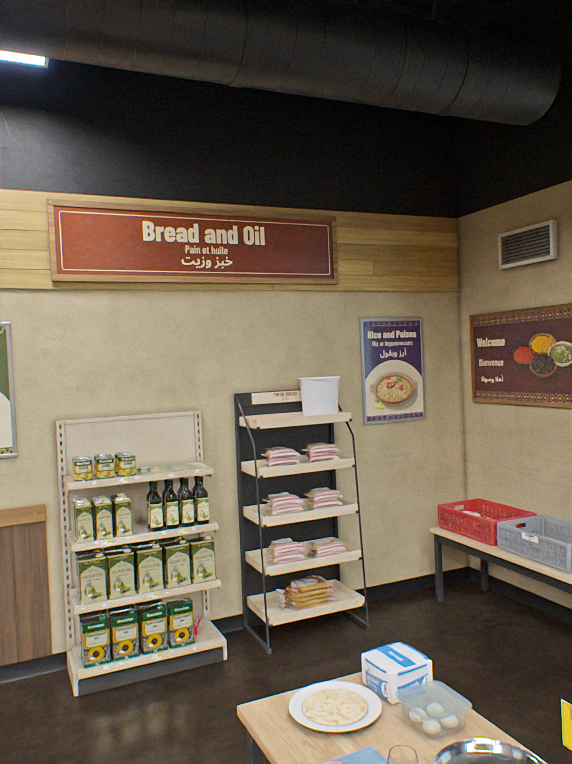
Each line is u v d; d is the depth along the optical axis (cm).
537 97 358.6
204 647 390.4
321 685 201.2
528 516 439.0
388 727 181.4
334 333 474.3
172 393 425.7
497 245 478.6
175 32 274.9
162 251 418.4
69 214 395.0
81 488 367.2
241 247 440.4
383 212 490.2
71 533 388.4
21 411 388.5
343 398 478.0
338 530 477.6
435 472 512.6
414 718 182.7
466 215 507.8
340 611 469.8
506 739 173.9
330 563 428.8
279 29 290.2
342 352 477.2
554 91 360.1
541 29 432.5
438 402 513.0
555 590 445.2
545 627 430.0
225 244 435.7
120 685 374.4
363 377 483.4
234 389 443.2
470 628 432.6
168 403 424.7
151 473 388.4
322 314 470.1
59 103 395.4
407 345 499.7
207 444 435.9
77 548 362.8
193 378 431.4
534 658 387.7
